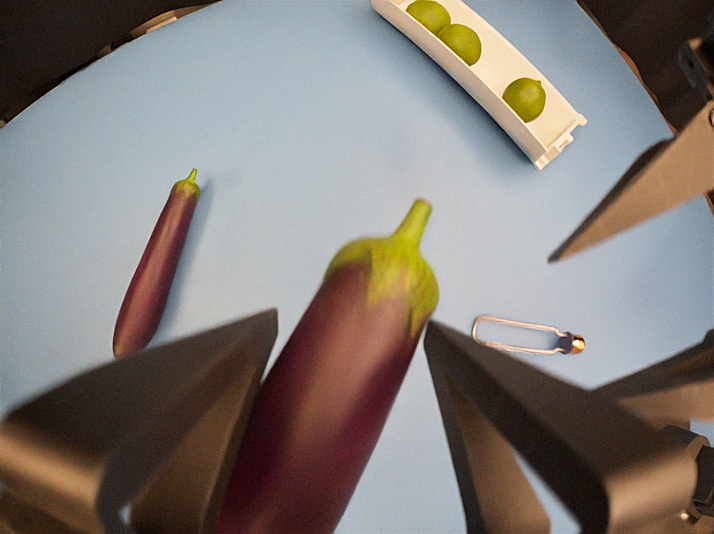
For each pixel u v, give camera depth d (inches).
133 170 14.81
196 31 16.49
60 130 14.55
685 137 2.18
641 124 19.89
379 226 15.85
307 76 16.73
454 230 16.29
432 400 14.89
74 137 14.62
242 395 3.07
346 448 3.03
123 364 1.99
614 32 20.60
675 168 2.28
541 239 16.88
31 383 12.38
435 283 3.56
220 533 2.74
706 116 2.02
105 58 15.56
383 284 3.24
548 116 17.19
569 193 17.63
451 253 16.09
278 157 15.80
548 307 16.33
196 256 14.61
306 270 15.13
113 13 14.09
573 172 17.94
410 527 13.77
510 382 2.40
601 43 20.97
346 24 17.67
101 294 13.71
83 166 14.47
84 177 14.40
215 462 2.52
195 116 15.63
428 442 14.56
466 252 16.19
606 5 19.96
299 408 3.02
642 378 2.91
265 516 2.78
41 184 13.98
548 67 19.24
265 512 2.79
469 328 15.62
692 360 2.80
